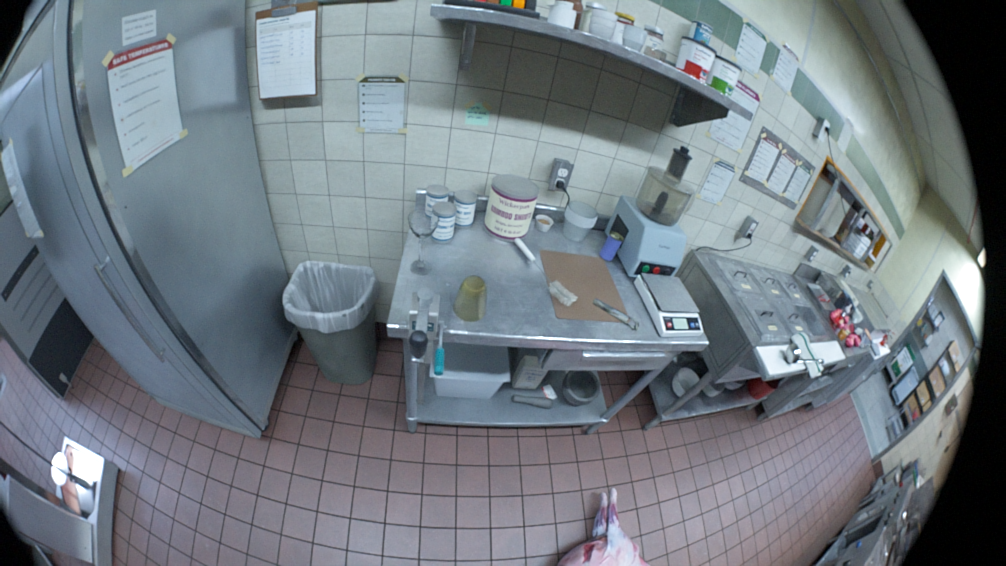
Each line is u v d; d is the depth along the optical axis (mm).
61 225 293
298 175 1071
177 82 455
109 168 329
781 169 940
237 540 817
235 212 884
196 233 693
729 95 625
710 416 1580
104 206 342
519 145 1018
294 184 1096
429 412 1273
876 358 909
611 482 1287
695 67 588
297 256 1348
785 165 921
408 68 832
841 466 1061
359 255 1350
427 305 627
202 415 981
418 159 1054
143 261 488
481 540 1061
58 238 315
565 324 822
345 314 1104
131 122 354
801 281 1339
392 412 1459
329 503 1077
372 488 1170
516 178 1033
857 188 872
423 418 1249
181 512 790
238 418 933
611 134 968
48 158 180
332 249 1324
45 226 279
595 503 1206
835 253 1258
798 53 547
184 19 370
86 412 835
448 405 1309
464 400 1337
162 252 556
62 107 144
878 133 555
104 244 355
